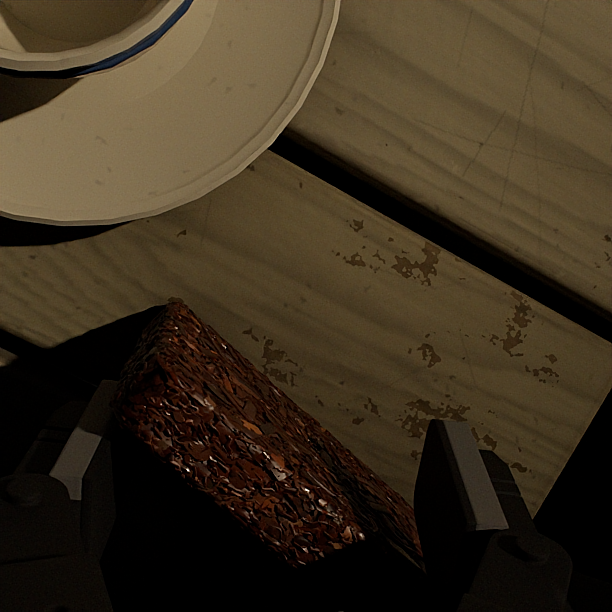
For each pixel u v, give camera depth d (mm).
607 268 213
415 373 211
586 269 212
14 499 111
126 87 188
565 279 212
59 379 206
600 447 506
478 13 199
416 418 212
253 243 200
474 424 215
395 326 208
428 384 211
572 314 491
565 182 208
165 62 188
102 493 131
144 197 181
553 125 205
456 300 209
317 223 202
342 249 203
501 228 208
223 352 181
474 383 213
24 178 180
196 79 187
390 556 137
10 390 198
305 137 199
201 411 128
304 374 207
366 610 137
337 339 207
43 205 178
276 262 202
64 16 179
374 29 196
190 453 129
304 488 132
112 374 201
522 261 210
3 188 178
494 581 109
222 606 213
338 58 196
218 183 181
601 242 212
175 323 163
